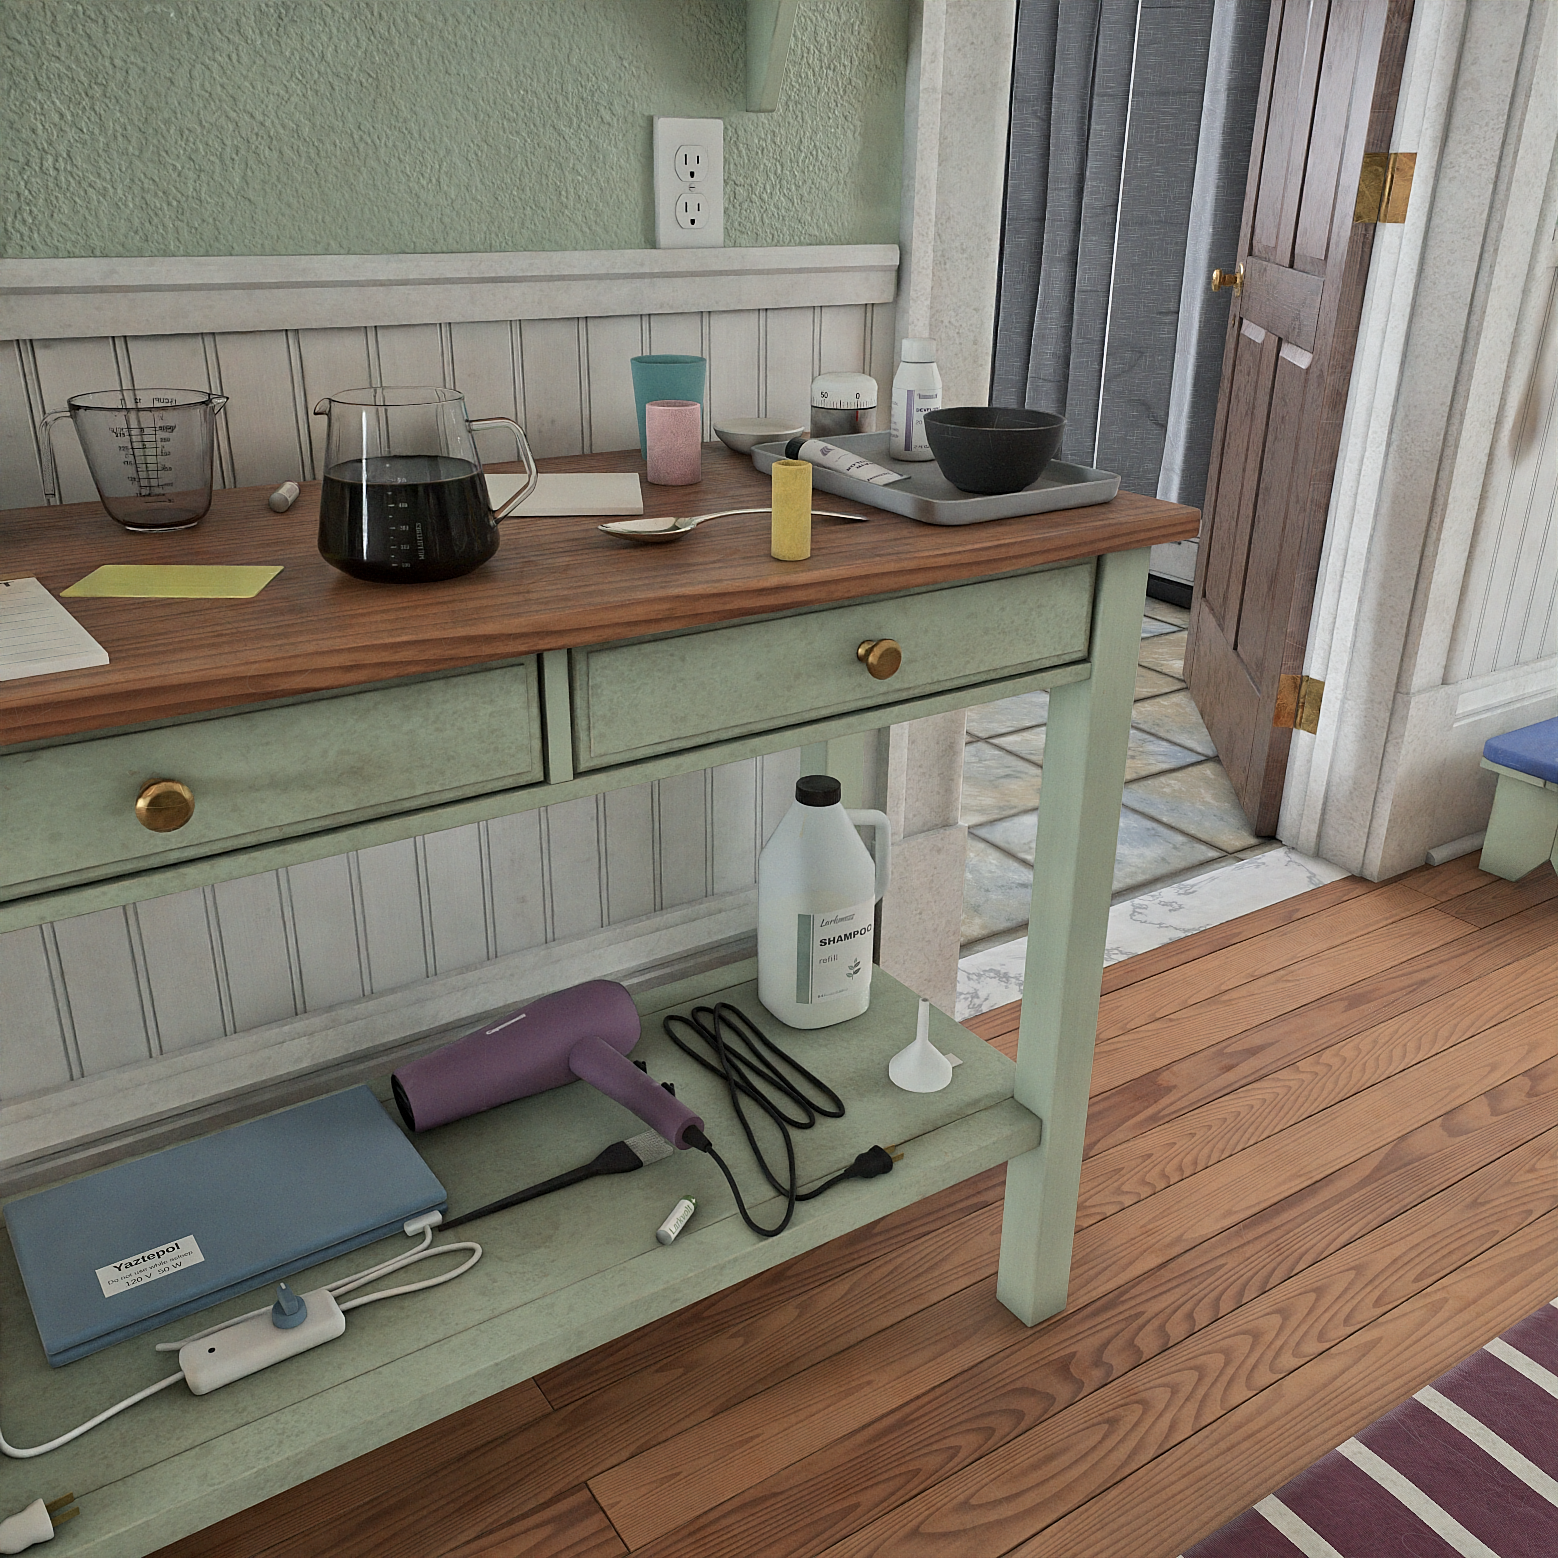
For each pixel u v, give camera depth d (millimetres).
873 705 1051
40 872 762
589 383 1325
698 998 1524
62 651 750
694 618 903
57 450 1105
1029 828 2506
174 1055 1314
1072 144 3552
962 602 1060
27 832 752
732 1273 1172
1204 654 3001
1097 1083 1809
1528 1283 1498
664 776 966
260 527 1034
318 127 1131
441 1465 1274
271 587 890
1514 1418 1325
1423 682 2234
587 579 917
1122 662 1177
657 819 1531
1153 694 3155
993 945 2127
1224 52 3137
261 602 860
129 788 773
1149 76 3309
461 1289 1128
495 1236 1184
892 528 1058
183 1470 973
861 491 1122
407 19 1141
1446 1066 1856
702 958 1603
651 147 1284
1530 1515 1235
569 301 1277
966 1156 1292
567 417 1324
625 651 915
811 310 1430
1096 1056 1864
